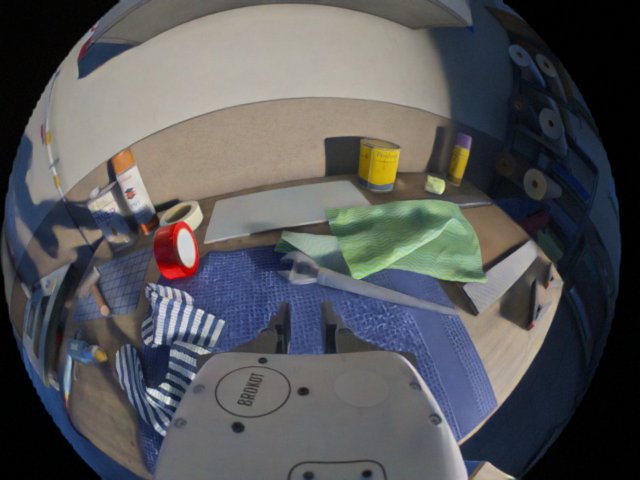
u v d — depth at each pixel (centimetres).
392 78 38.6
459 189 55.0
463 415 12.0
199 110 34.8
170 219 40.7
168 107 30.7
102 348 16.7
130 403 12.1
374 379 6.0
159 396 13.1
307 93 39.6
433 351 19.7
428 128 51.9
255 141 45.5
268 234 37.8
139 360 16.8
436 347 20.0
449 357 18.6
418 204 42.2
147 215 37.4
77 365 10.3
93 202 24.6
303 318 24.8
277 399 5.1
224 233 37.6
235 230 38.1
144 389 12.4
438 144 57.0
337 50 31.6
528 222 62.7
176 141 37.9
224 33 21.8
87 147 22.9
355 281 25.5
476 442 36.8
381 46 30.8
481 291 24.3
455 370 17.0
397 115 47.6
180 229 26.6
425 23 18.3
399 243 31.4
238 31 22.6
